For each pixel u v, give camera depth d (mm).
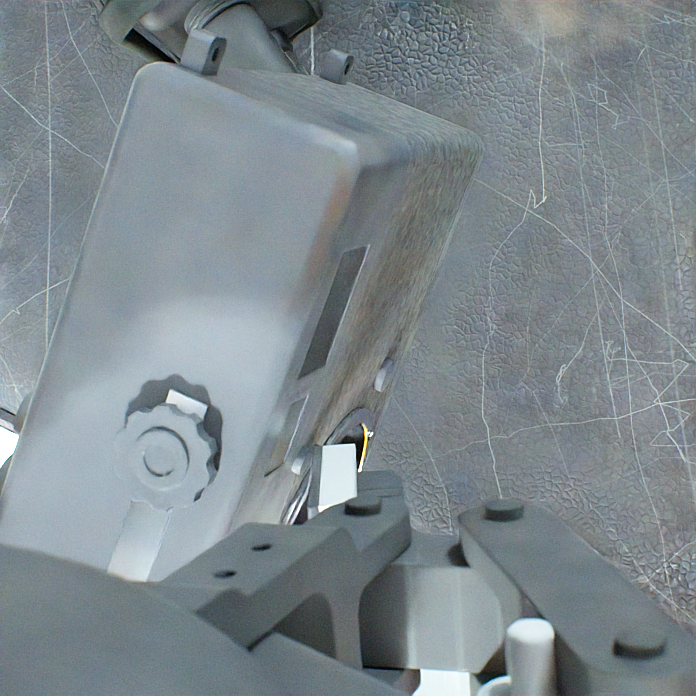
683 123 400
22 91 439
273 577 164
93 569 117
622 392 399
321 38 421
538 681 157
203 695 106
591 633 155
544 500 401
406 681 200
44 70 438
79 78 436
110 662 103
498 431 404
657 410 397
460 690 621
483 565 185
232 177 210
